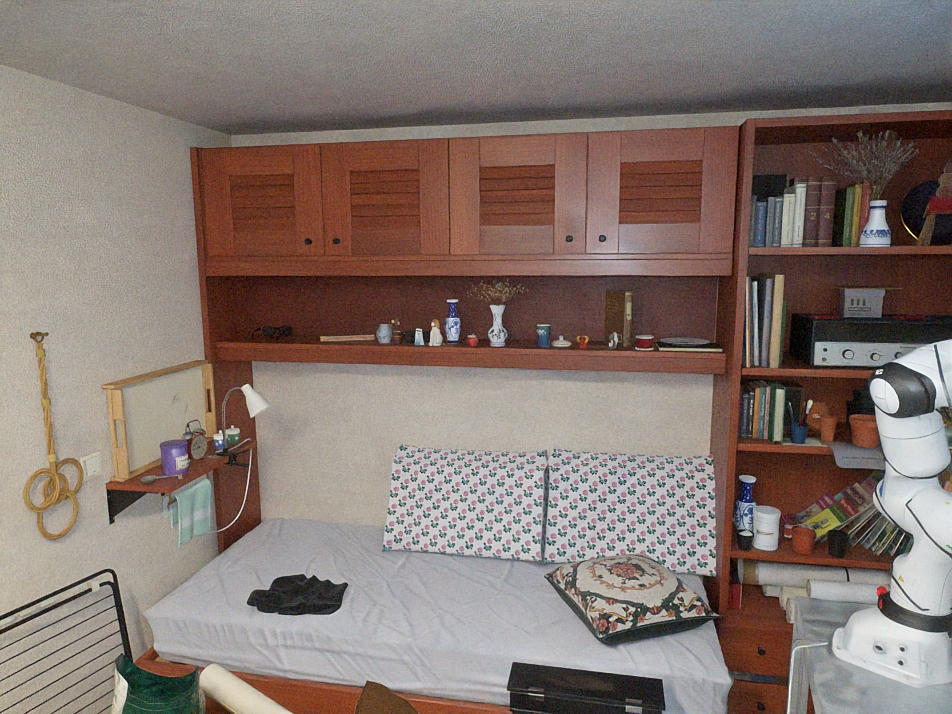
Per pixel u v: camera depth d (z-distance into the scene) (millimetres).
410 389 3006
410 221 2565
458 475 2819
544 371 2870
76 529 2168
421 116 2605
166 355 2589
